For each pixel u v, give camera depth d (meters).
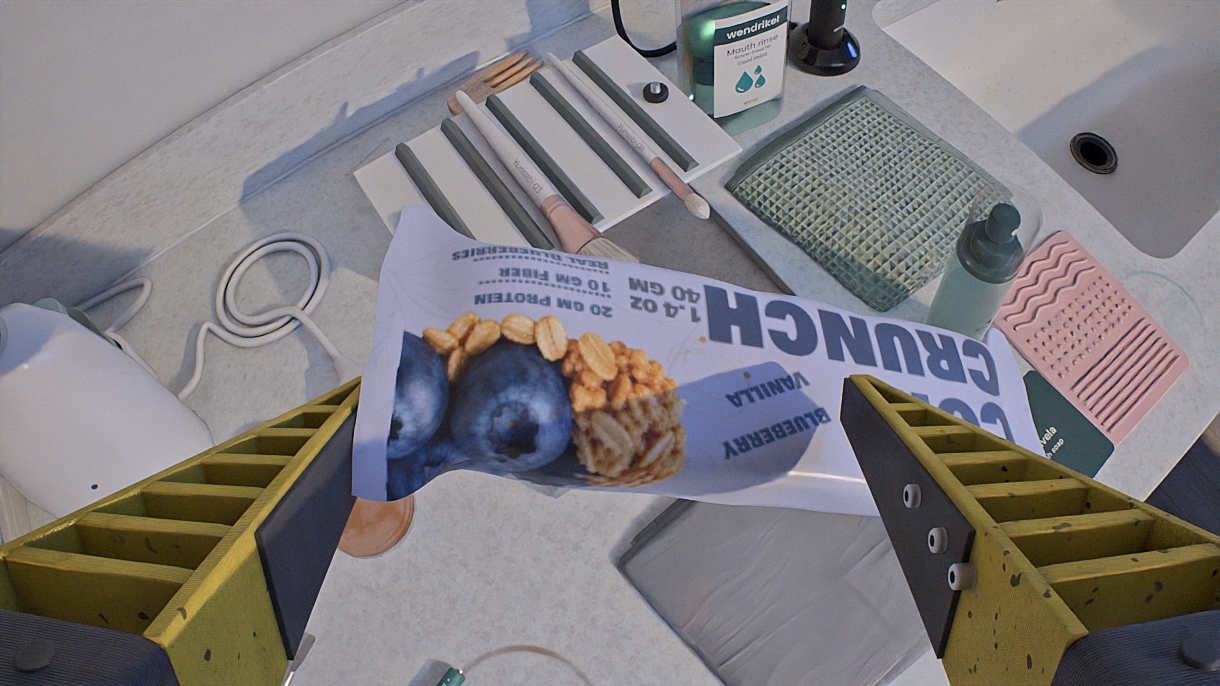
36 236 0.512
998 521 0.101
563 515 0.470
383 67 0.608
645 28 0.671
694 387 0.152
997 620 0.084
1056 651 0.070
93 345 0.394
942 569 0.100
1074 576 0.079
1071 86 0.844
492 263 0.152
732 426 0.149
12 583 0.081
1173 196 0.755
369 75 0.606
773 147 0.581
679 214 0.565
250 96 0.554
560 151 0.487
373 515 0.477
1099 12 0.897
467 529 0.471
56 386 0.361
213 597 0.081
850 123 0.588
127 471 0.420
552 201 0.451
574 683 0.422
